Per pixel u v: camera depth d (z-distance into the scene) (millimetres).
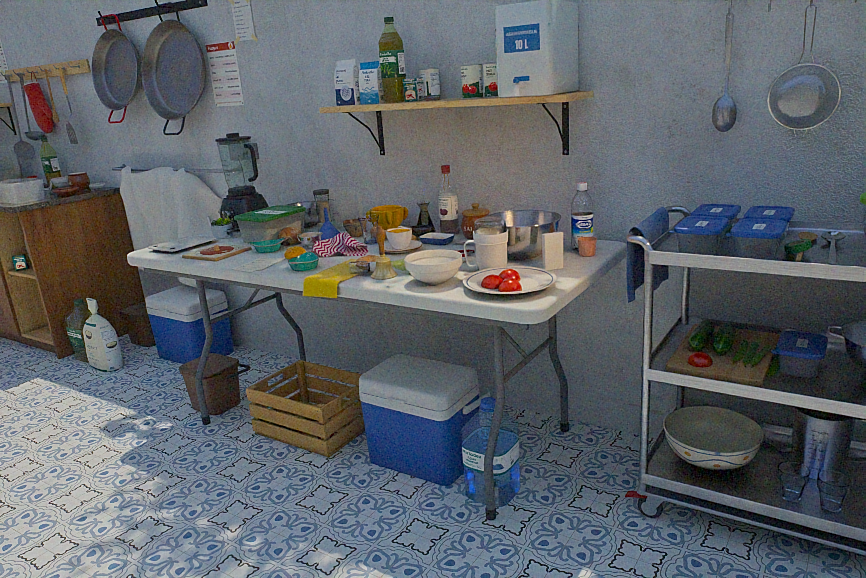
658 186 2148
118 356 3394
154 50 3233
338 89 2535
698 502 1887
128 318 3676
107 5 3371
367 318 3036
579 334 2466
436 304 1818
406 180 2685
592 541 1921
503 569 1838
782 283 2032
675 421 2096
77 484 2403
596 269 1973
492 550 1914
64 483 2415
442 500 2158
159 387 3163
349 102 2523
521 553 1894
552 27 1955
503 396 2002
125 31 3356
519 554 1890
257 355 3461
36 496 2347
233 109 3102
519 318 1685
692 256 1669
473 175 2509
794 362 1806
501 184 2456
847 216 1886
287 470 2393
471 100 2154
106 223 3744
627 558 1844
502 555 1891
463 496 2171
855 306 1943
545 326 2535
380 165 2733
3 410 3041
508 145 2393
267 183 3127
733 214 1841
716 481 1912
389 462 2340
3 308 3752
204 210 3343
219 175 3295
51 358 3629
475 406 2275
